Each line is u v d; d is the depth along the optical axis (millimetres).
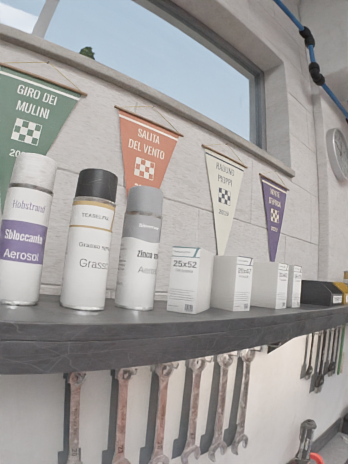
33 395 422
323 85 1329
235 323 423
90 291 365
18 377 411
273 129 1293
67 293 362
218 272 571
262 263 660
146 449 548
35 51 538
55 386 448
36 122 537
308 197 1271
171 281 461
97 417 489
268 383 843
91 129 622
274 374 866
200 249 454
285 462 928
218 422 644
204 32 1124
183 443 613
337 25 1308
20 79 515
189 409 632
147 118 710
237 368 747
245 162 970
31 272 332
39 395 428
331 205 1312
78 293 359
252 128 1407
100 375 503
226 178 891
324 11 1382
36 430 414
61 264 565
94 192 382
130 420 532
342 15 1280
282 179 1124
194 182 810
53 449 427
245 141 947
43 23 674
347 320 753
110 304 457
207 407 669
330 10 1347
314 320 601
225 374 676
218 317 426
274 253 1039
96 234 376
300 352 983
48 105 554
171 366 550
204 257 479
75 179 595
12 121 506
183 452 572
